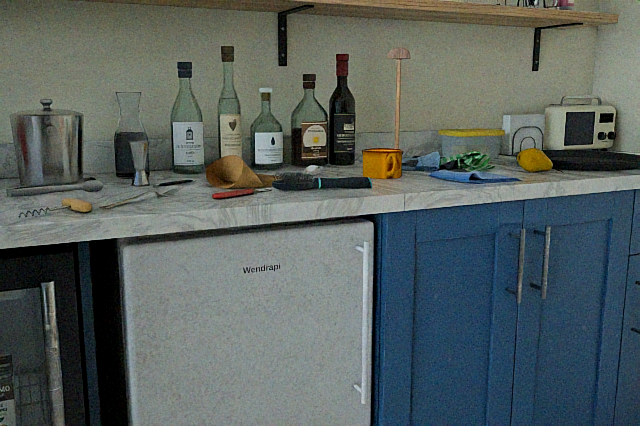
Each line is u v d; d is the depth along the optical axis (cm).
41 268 102.4
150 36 159.5
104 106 157.5
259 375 123.0
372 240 129.3
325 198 120.5
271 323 122.3
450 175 144.4
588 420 166.5
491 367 146.9
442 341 140.2
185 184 138.9
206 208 110.0
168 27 161.1
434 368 140.5
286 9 166.0
